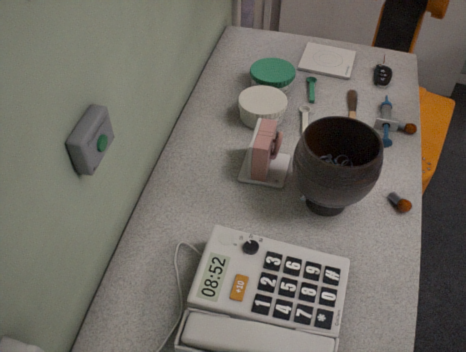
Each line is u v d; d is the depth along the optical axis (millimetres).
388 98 976
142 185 803
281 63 968
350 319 652
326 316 620
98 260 670
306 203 786
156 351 612
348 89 992
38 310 509
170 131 898
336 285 654
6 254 429
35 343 509
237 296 620
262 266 659
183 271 702
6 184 412
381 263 714
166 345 622
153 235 744
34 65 416
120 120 652
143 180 803
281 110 875
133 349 616
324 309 626
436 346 1459
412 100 975
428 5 1139
